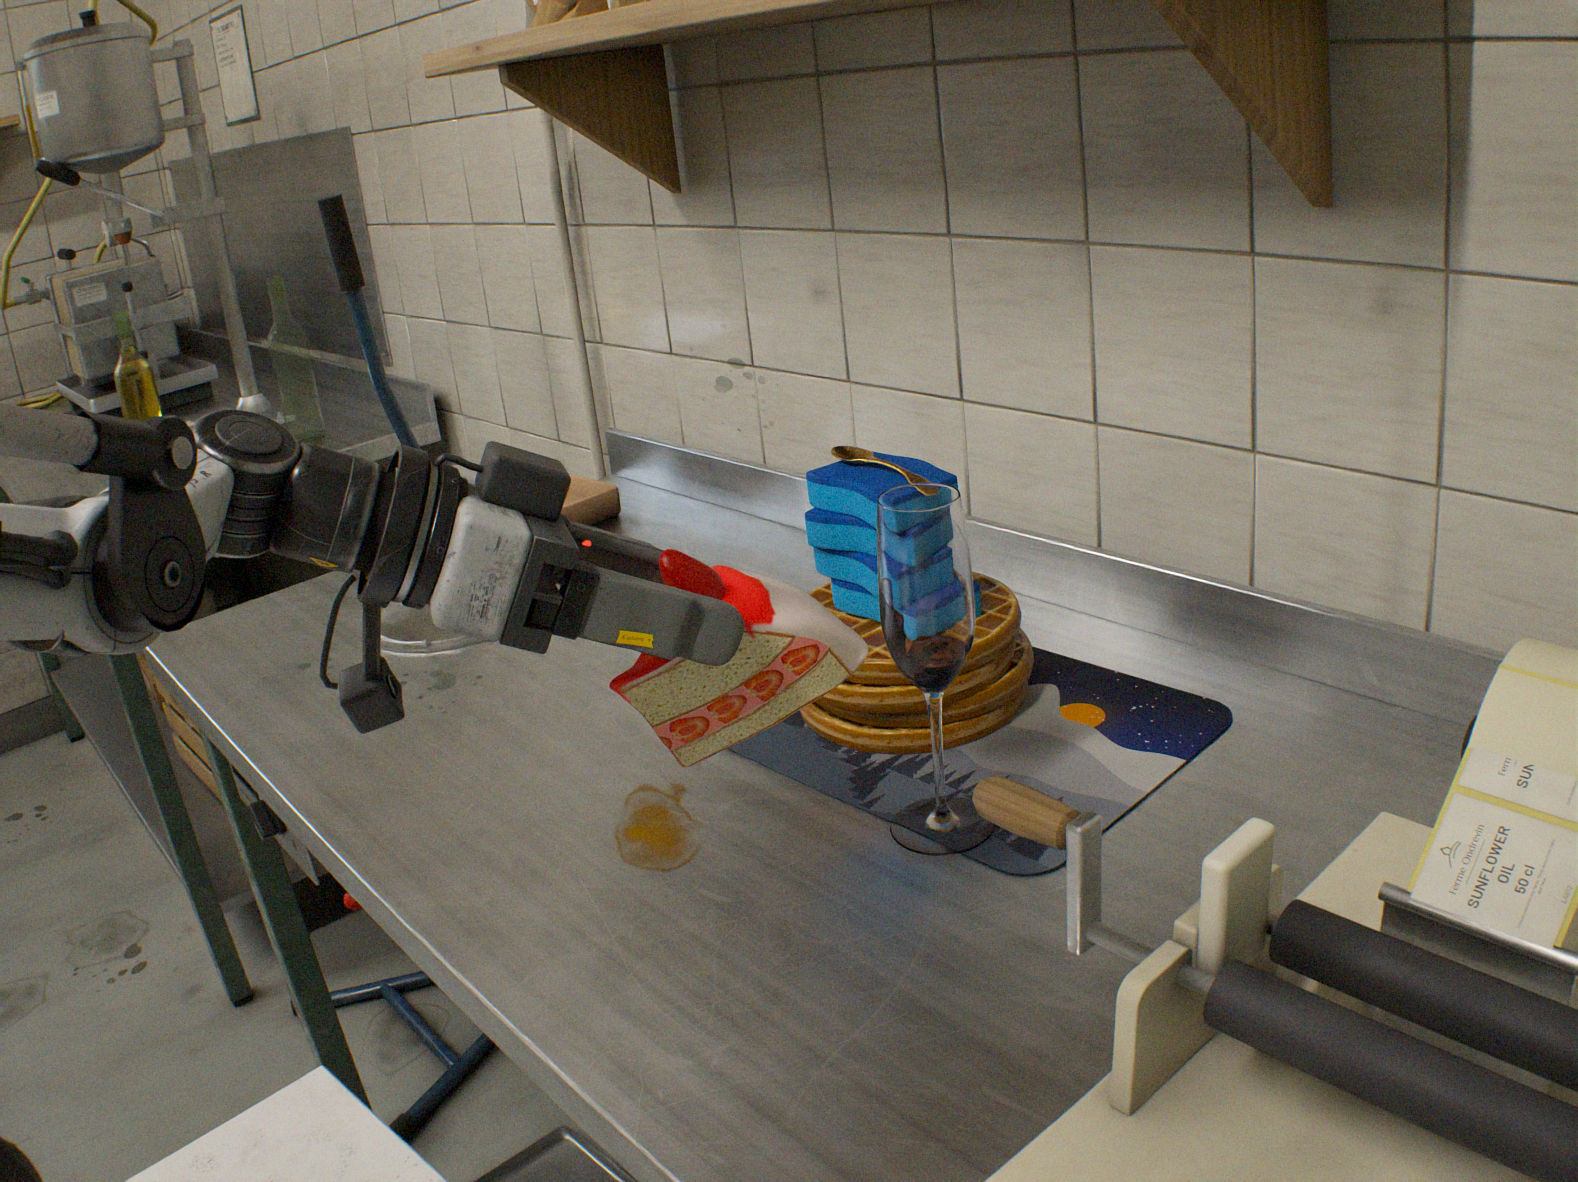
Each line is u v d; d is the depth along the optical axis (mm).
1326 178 828
